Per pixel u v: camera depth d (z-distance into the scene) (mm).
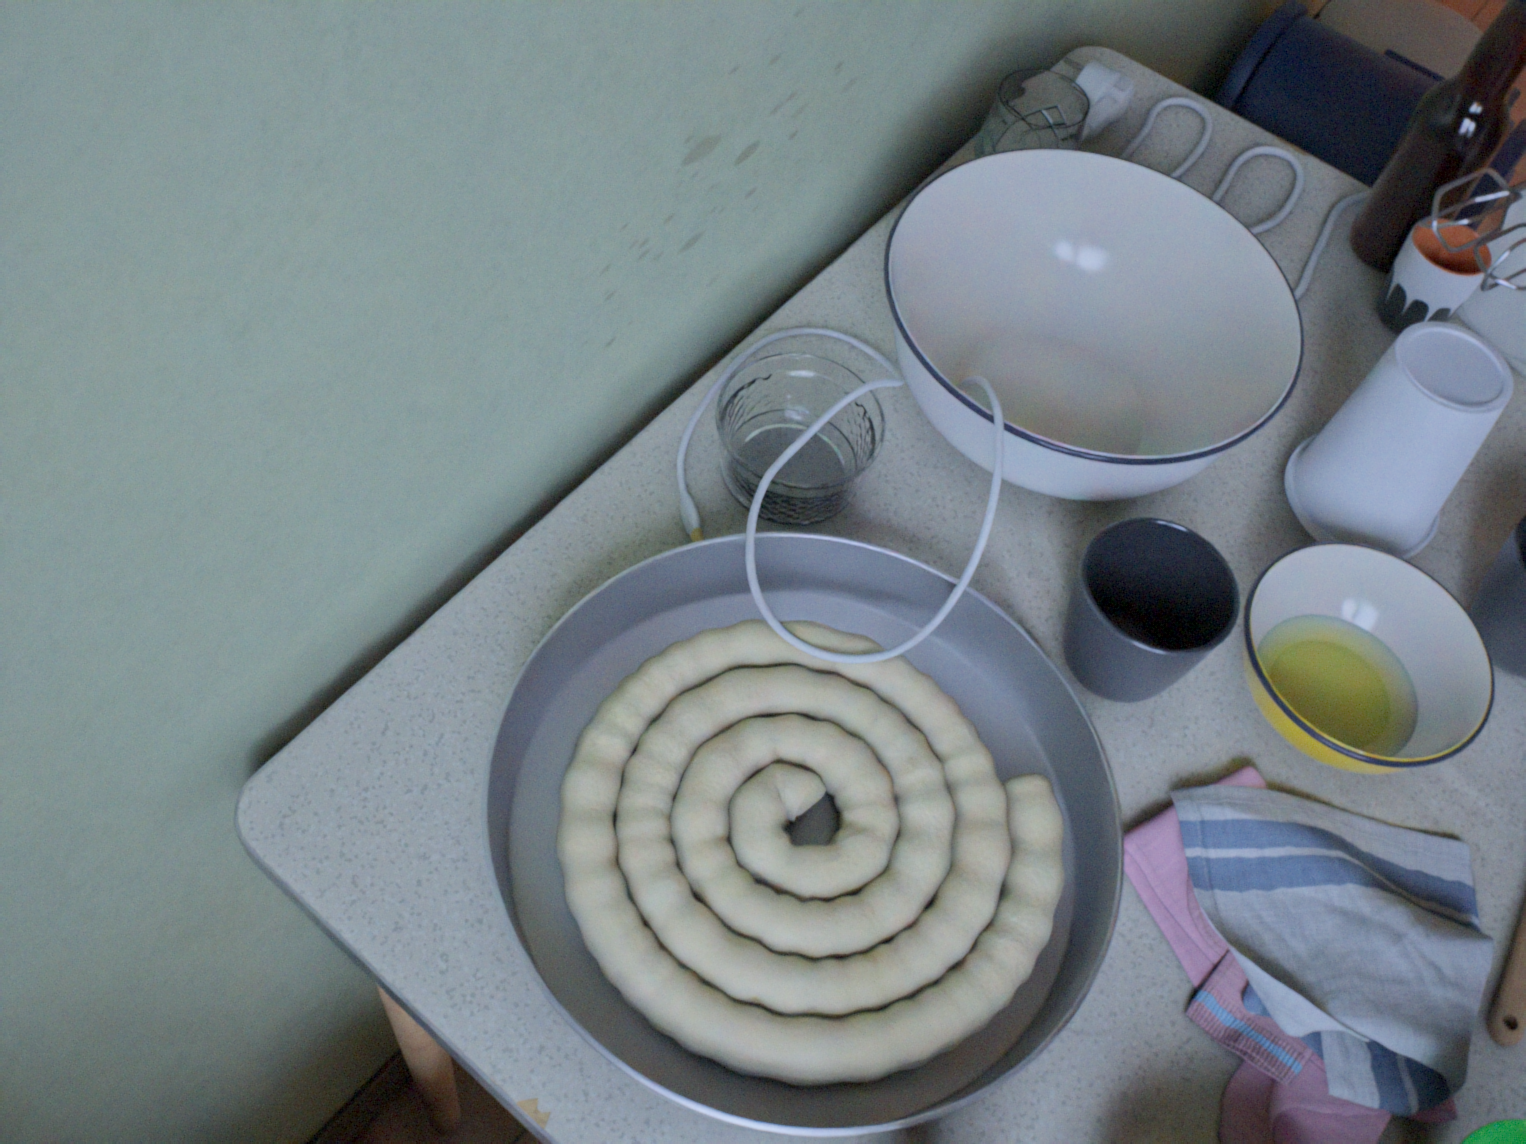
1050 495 851
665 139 775
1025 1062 652
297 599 749
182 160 513
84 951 781
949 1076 693
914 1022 671
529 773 778
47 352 514
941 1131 680
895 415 934
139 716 694
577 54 666
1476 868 765
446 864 750
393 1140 1365
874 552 816
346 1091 1309
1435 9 1842
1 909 693
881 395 943
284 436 659
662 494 891
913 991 690
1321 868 737
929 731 770
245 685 757
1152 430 924
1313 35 1619
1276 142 1107
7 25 425
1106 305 964
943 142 1109
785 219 958
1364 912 718
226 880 869
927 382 833
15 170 458
